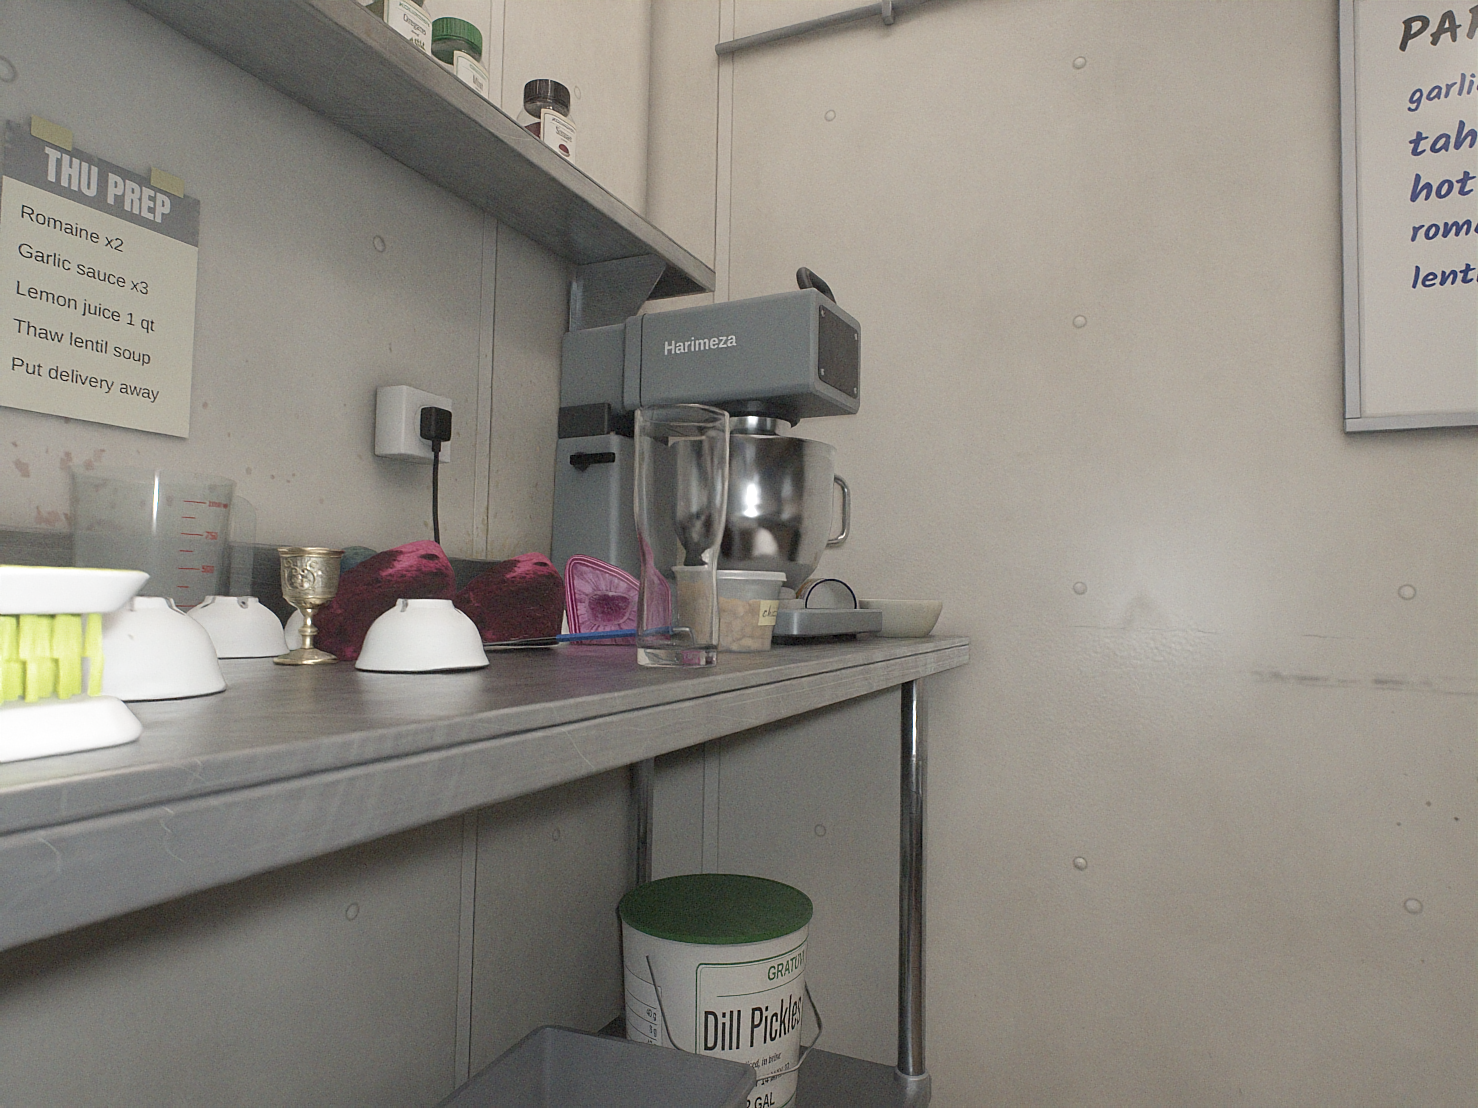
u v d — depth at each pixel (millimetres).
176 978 899
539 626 841
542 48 1442
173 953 896
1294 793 1249
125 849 259
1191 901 1293
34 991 786
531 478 1412
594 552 1232
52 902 242
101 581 290
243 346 968
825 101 1592
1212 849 1286
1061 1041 1352
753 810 1574
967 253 1475
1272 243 1297
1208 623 1303
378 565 720
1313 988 1228
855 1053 1477
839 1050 1489
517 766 417
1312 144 1283
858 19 1563
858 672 890
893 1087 1325
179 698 426
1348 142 1250
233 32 898
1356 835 1217
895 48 1545
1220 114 1334
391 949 1150
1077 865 1357
